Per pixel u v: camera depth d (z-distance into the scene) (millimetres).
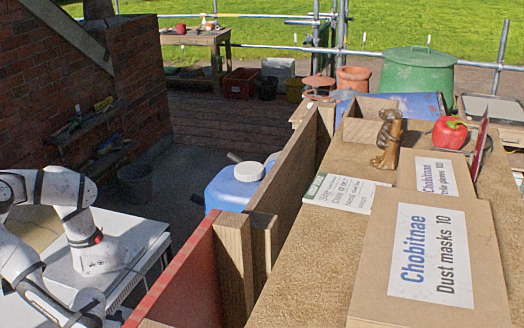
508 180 806
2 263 983
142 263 1547
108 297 1393
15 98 2427
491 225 474
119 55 3338
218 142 4519
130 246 1603
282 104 5457
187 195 3621
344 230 691
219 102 5606
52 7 2549
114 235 1696
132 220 1786
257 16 5631
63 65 2774
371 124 941
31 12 2414
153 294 496
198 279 598
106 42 3166
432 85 2675
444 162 736
